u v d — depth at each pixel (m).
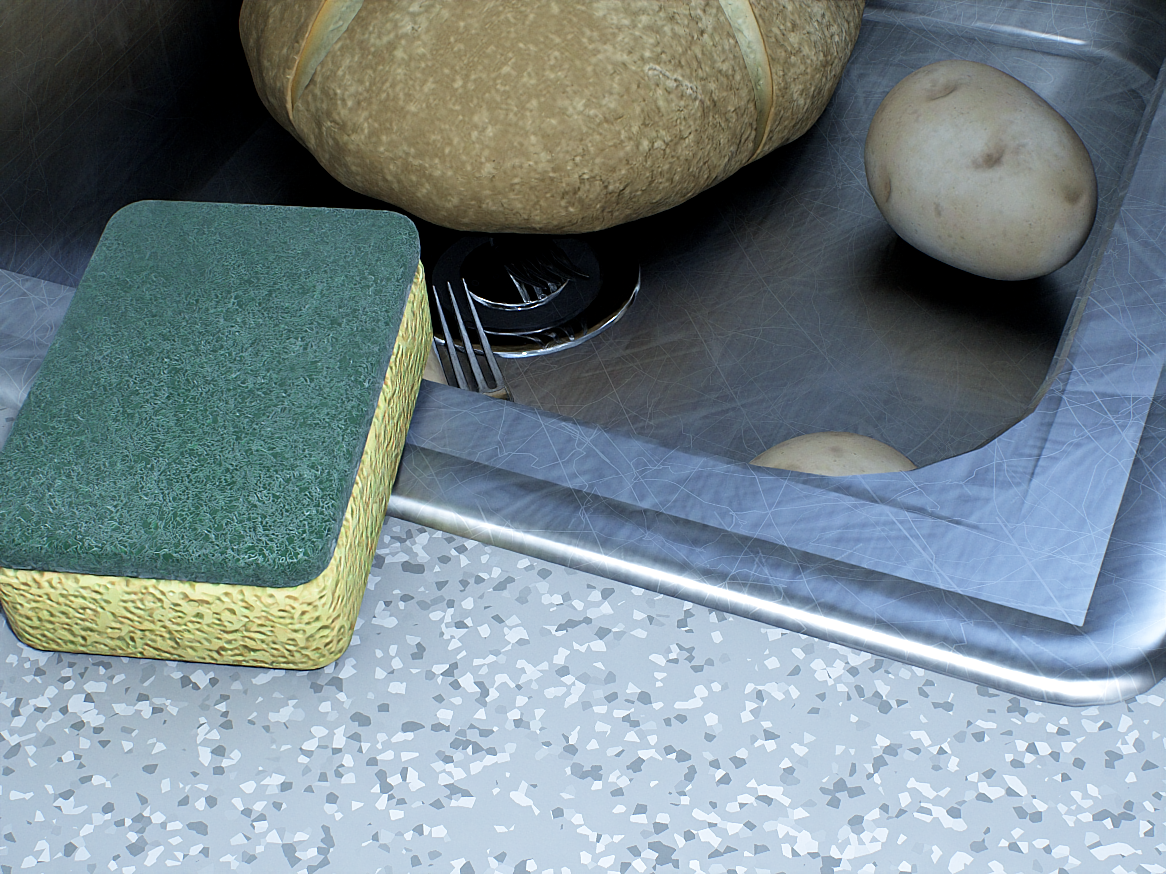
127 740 0.345
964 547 0.369
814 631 0.357
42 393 0.363
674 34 0.678
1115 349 0.409
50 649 0.359
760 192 0.743
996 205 0.658
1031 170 0.657
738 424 0.649
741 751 0.339
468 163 0.662
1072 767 0.334
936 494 0.380
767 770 0.336
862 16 0.784
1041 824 0.326
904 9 0.827
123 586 0.342
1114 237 0.437
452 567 0.373
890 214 0.692
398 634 0.361
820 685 0.349
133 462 0.349
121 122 0.712
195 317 0.375
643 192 0.682
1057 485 0.380
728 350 0.677
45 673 0.357
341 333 0.370
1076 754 0.336
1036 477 0.382
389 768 0.339
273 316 0.374
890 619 0.355
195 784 0.338
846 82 0.796
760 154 0.729
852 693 0.347
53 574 0.343
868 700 0.346
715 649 0.356
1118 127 0.766
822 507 0.378
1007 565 0.365
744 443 0.642
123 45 0.704
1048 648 0.348
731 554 0.368
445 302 0.701
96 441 0.353
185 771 0.340
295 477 0.344
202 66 0.753
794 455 0.553
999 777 0.333
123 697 0.353
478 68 0.662
